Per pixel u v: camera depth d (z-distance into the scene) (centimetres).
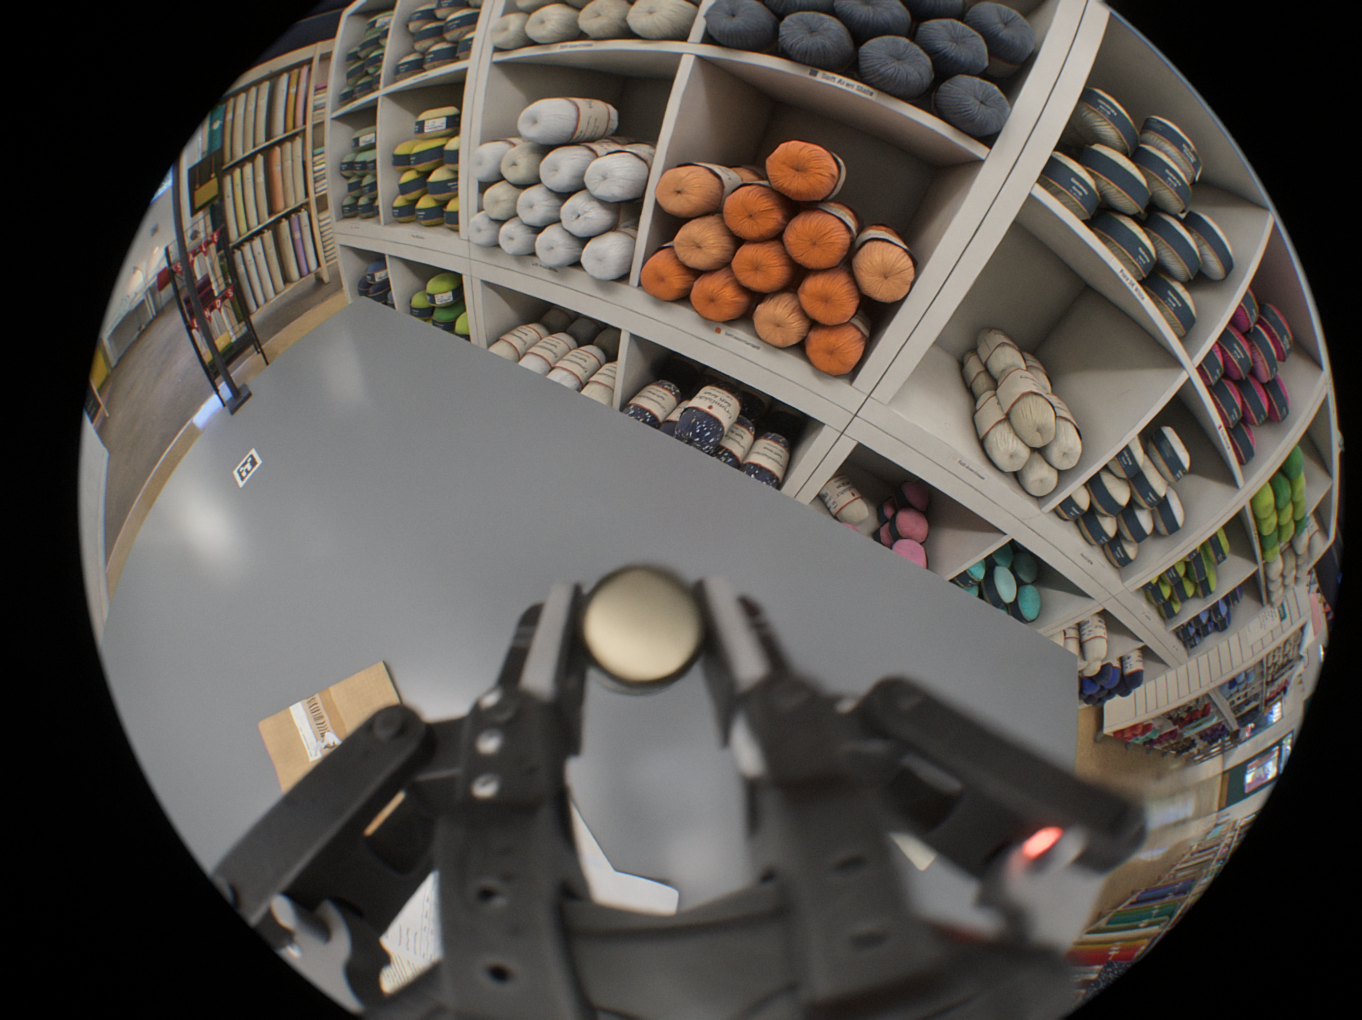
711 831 26.2
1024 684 42.9
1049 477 43.1
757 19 16.0
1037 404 39.7
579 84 40.0
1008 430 44.6
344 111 24.7
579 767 27.1
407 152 38.3
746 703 5.9
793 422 76.5
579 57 26.9
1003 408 46.1
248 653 18.0
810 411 53.5
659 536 42.8
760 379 52.9
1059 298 49.8
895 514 81.0
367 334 48.3
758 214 34.5
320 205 125.9
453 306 71.8
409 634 28.5
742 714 5.8
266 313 133.8
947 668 41.9
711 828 26.4
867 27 13.9
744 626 7.4
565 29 19.4
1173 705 71.7
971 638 45.6
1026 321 57.3
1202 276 13.8
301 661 21.6
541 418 47.9
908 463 52.7
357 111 30.7
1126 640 58.3
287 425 34.0
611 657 6.4
